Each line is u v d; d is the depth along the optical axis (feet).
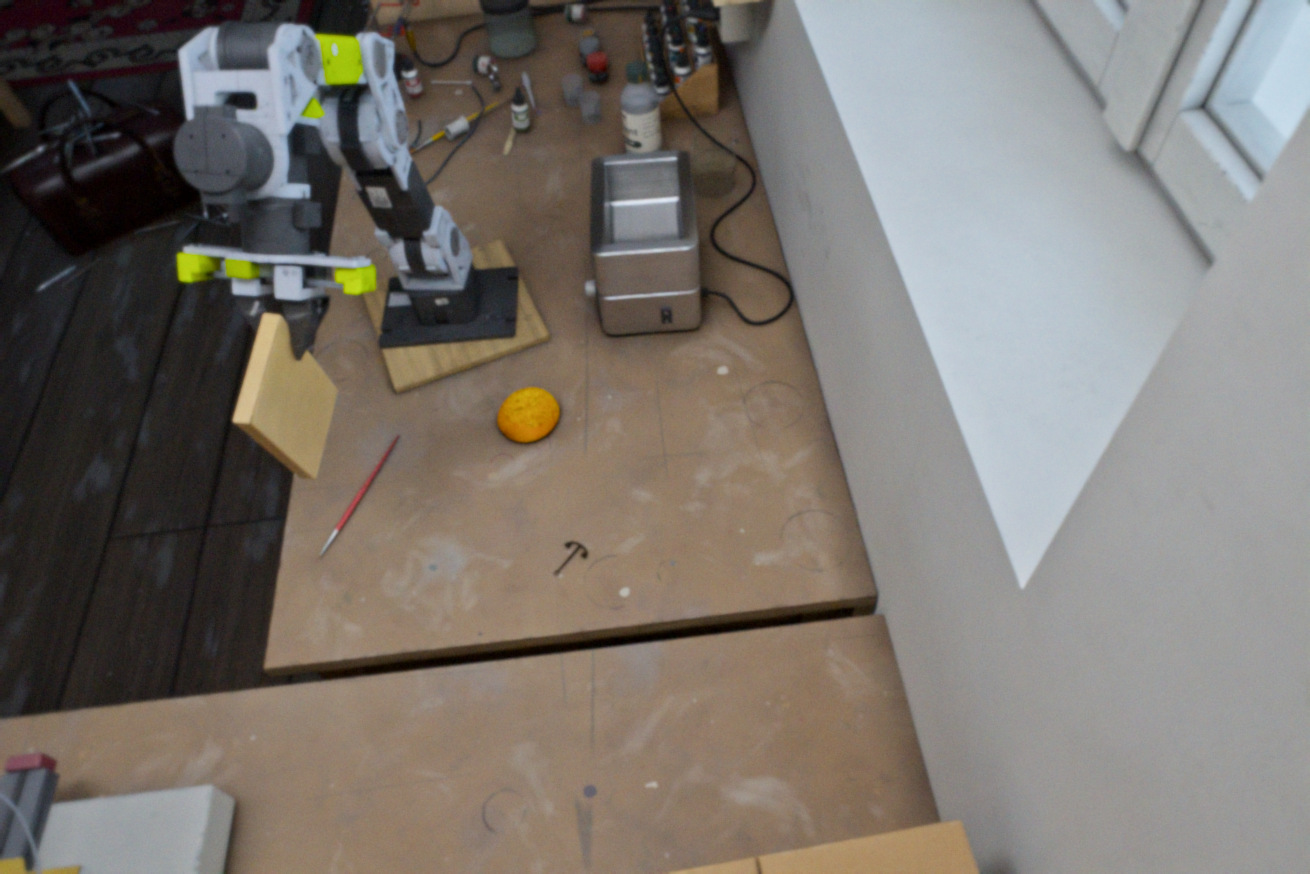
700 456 3.512
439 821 2.778
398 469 3.579
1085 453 2.045
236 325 7.868
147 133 8.329
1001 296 2.345
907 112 2.831
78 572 6.493
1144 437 1.319
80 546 6.623
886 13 3.175
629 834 2.717
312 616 3.225
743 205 4.355
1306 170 0.946
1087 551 1.542
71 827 2.647
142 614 6.253
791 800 2.741
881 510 2.942
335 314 4.118
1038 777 1.881
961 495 2.150
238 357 7.639
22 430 7.333
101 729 3.031
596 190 3.734
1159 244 2.415
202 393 7.427
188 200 8.850
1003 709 2.040
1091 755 1.621
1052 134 2.718
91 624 6.233
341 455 3.641
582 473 3.505
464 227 4.408
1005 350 2.238
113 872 2.564
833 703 2.907
